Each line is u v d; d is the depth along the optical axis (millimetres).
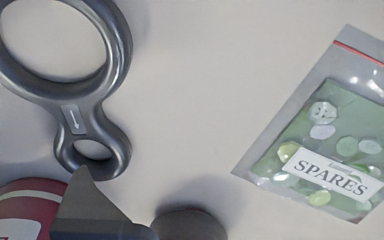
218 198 358
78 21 283
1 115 334
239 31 275
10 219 339
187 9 270
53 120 331
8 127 340
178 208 370
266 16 267
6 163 363
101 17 264
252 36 276
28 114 331
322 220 359
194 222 350
